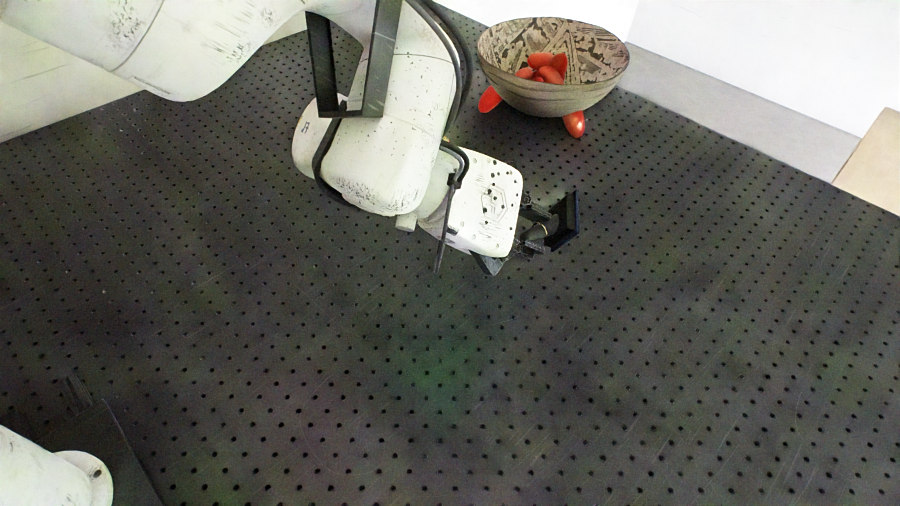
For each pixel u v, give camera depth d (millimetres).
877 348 687
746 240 817
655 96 2708
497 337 682
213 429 588
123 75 229
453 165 473
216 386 624
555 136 992
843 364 669
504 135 990
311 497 543
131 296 710
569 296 732
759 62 2655
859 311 728
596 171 923
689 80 2830
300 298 716
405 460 571
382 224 818
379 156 324
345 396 620
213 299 711
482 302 720
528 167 926
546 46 1094
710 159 957
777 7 2468
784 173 935
